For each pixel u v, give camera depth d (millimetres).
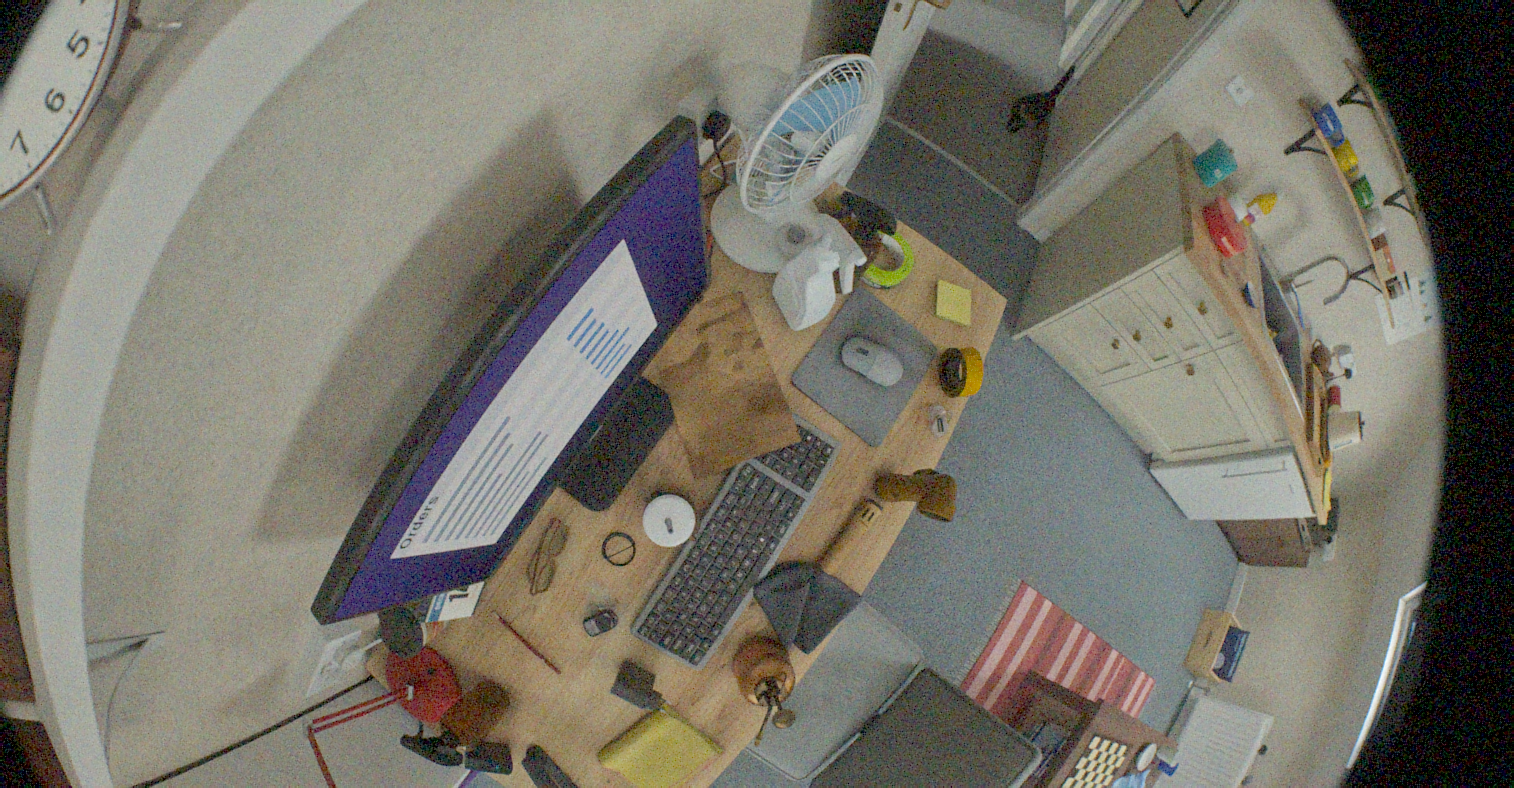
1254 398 647
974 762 521
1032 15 1962
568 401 456
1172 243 669
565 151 453
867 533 672
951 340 727
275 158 177
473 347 293
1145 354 985
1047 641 1252
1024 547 1335
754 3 533
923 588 1327
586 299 364
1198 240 583
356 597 286
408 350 421
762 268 740
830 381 714
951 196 1596
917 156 1634
